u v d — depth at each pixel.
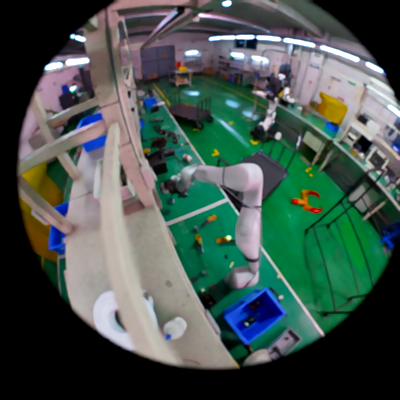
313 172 2.571
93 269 0.289
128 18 1.772
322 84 3.798
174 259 0.362
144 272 0.322
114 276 0.077
